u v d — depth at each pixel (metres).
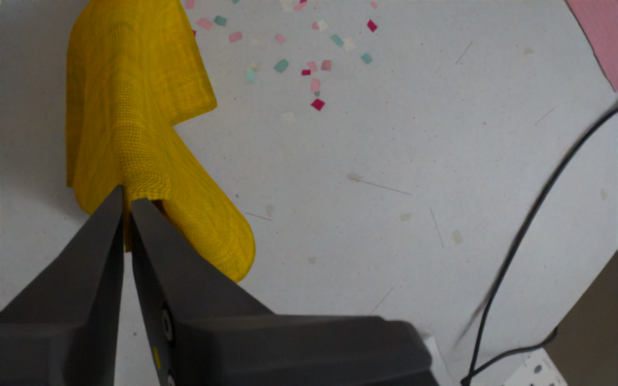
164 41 0.235
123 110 0.128
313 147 0.273
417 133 0.287
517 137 0.306
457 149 0.296
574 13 0.295
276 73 0.259
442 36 0.277
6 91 0.223
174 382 0.080
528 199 0.320
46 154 0.237
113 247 0.092
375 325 0.059
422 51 0.276
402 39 0.271
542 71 0.300
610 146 0.332
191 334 0.063
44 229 0.245
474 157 0.301
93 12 0.175
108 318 0.088
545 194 0.318
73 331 0.057
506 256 0.326
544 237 0.332
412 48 0.274
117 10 0.162
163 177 0.120
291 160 0.272
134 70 0.142
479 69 0.288
